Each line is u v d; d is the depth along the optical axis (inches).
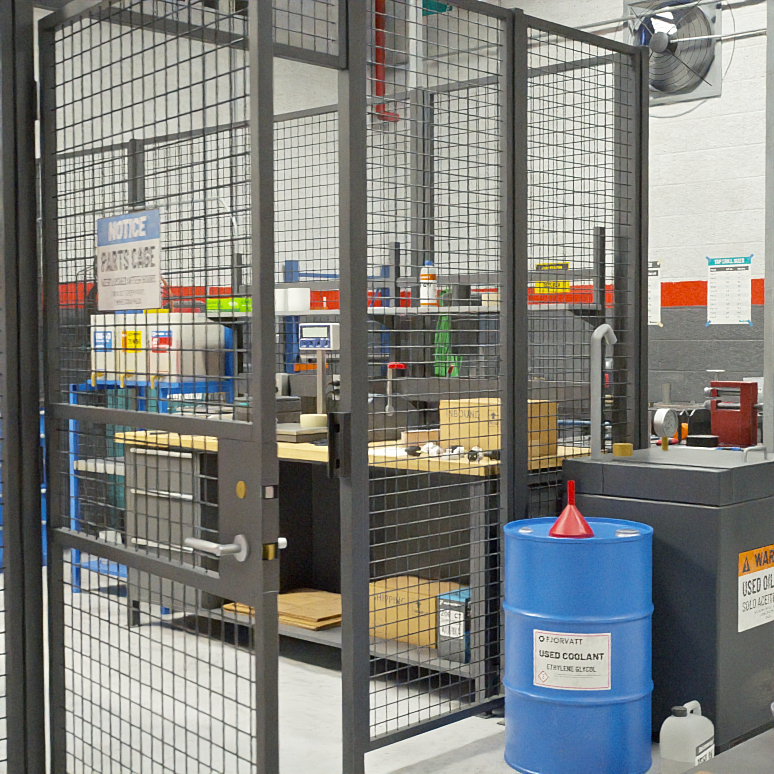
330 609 213.51
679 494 160.44
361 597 149.96
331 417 148.03
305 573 237.30
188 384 246.71
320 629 205.06
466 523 212.61
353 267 147.60
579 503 170.87
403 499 222.20
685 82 335.15
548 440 177.47
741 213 317.60
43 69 116.07
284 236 369.64
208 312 245.95
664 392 321.89
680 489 160.32
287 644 220.18
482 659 177.16
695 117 325.38
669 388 321.75
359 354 148.68
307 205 375.91
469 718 177.18
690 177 326.94
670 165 330.77
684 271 329.04
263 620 87.87
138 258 102.49
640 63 191.10
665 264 332.77
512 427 170.70
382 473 225.44
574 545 149.97
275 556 88.75
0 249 115.99
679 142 328.75
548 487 177.75
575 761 151.03
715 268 322.94
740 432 205.26
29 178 116.85
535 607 152.42
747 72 315.21
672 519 161.25
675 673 161.72
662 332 334.08
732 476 158.91
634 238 191.34
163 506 226.00
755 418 205.04
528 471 183.57
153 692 190.89
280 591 232.87
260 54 86.32
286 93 368.79
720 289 322.21
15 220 116.33
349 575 149.07
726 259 320.74
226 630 230.88
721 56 319.59
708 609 158.21
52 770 119.21
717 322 323.08
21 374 116.80
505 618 158.96
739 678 161.51
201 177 347.15
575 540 149.79
